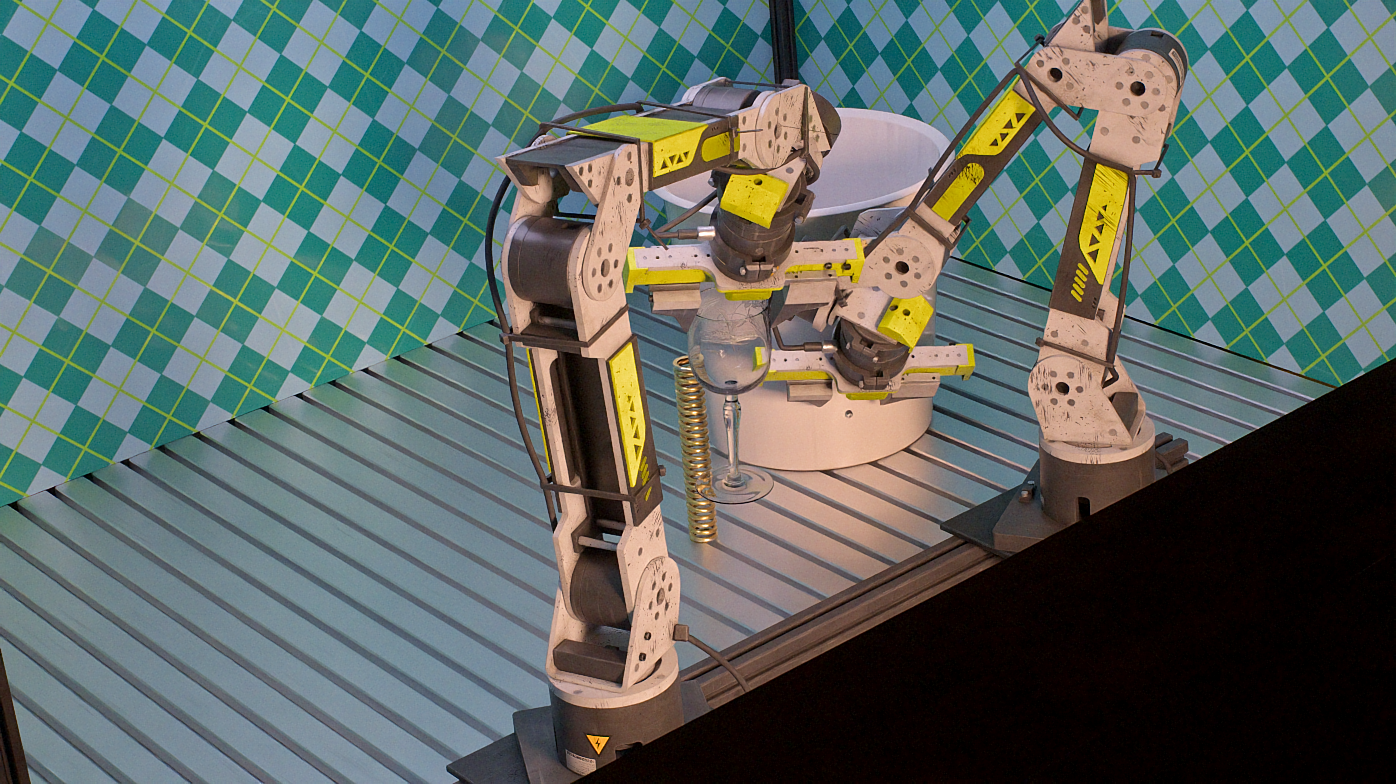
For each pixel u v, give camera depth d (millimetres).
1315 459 324
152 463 2535
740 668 2041
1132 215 2025
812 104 1964
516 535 2335
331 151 2601
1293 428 332
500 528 2350
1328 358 2464
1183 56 2018
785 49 2920
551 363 1812
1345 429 331
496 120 2719
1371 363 2425
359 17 2579
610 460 1847
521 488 2419
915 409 2419
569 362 1818
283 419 2619
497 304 1763
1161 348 2583
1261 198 2464
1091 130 2610
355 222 2643
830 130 2006
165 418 2565
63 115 2406
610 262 1738
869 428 2388
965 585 303
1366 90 2325
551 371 1813
